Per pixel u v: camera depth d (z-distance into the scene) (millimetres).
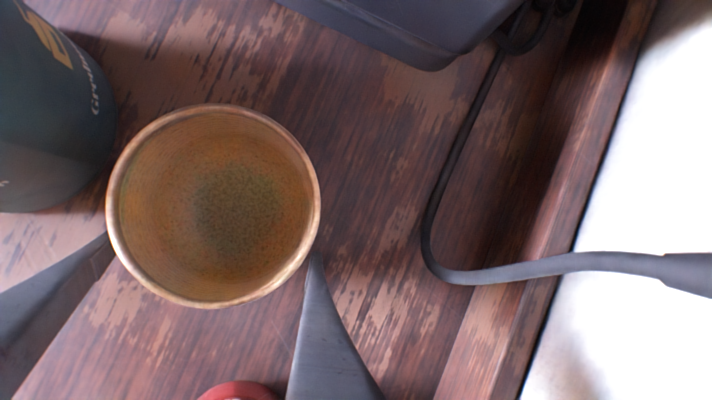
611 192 224
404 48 254
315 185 192
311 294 179
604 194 228
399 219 280
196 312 258
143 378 252
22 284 160
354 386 143
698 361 147
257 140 240
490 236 289
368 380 146
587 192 235
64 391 246
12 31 160
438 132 286
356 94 278
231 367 260
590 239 224
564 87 278
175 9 263
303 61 274
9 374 140
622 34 242
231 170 253
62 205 249
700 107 190
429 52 249
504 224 281
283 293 267
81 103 211
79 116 210
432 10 206
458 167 287
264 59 270
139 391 252
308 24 275
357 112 278
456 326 283
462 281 203
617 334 184
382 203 278
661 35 236
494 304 252
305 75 274
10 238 244
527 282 230
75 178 232
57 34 208
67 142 206
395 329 277
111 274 252
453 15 204
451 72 289
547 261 151
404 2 209
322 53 276
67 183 229
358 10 240
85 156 227
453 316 283
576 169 235
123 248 180
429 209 276
